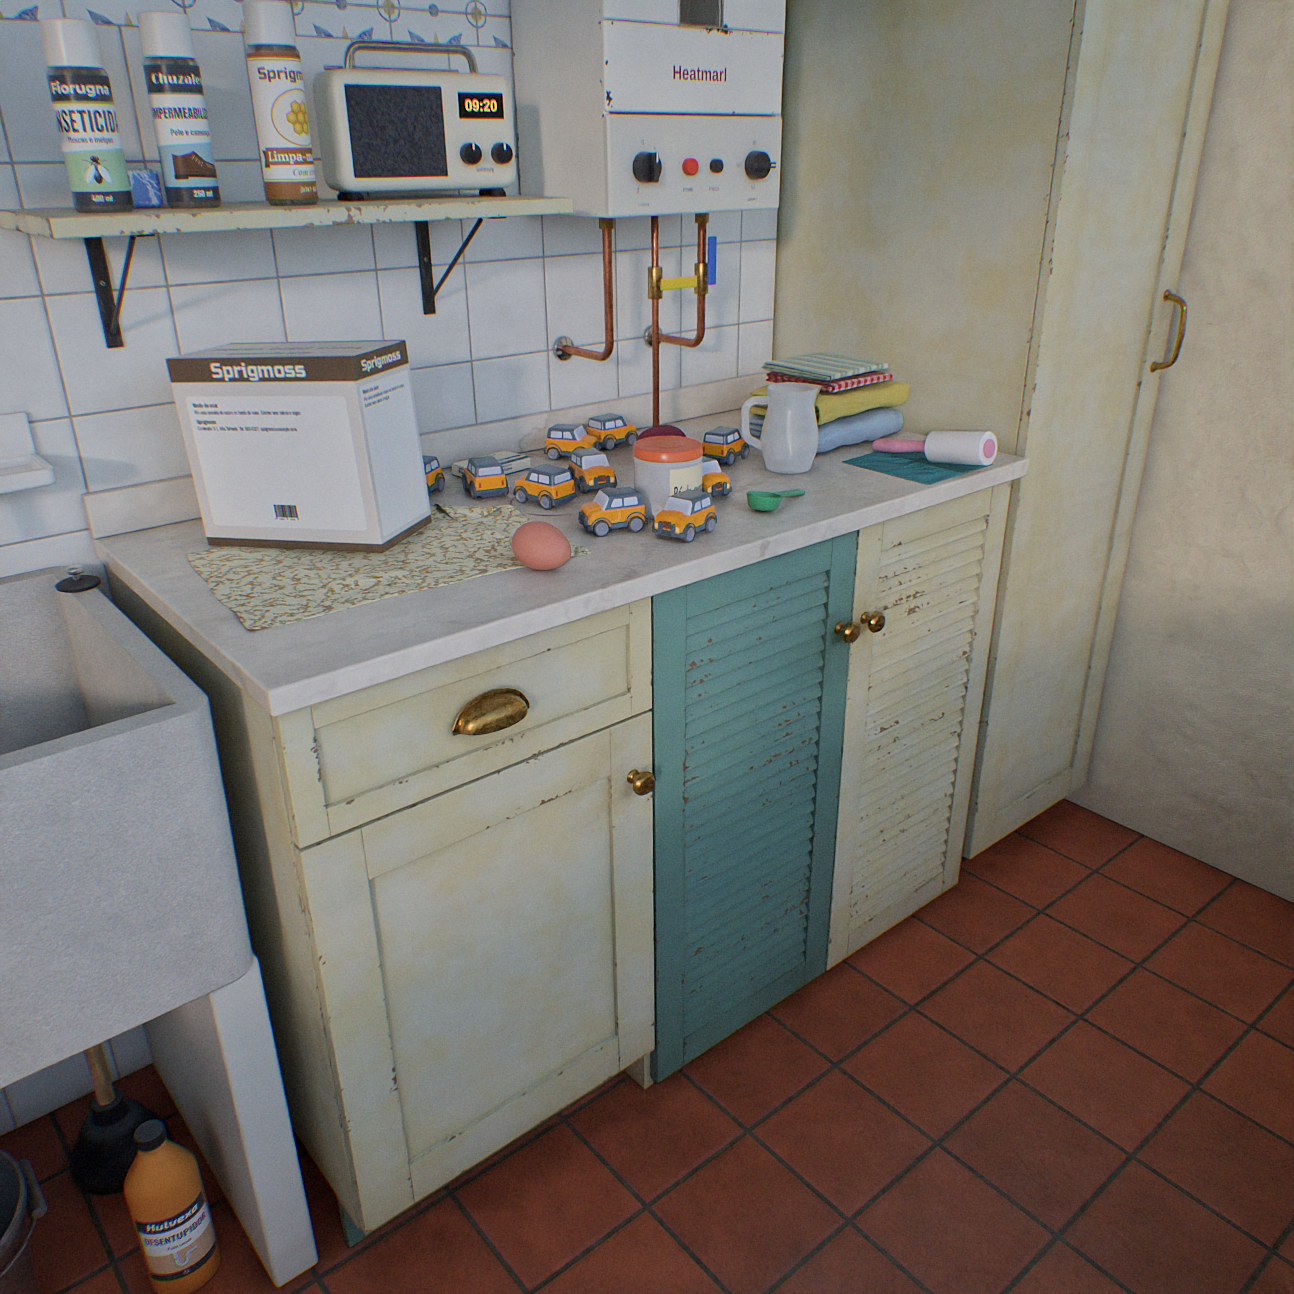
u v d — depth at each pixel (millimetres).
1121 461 2068
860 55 1852
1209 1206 1527
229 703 1193
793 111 1992
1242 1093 1709
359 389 1272
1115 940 2039
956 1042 1810
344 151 1389
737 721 1565
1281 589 1993
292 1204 1392
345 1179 1386
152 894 1103
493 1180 1573
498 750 1279
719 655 1486
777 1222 1509
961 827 2102
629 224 1867
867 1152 1613
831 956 1935
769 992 1838
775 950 1819
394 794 1202
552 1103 1554
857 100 1881
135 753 1042
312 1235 1434
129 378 1433
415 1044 1353
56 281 1344
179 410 1349
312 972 1233
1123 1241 1479
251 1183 1345
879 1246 1475
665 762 1479
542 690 1305
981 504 1788
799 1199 1542
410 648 1129
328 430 1298
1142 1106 1687
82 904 1058
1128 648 2260
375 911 1246
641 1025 1632
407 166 1435
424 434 1722
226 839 1144
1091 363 1884
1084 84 1606
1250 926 2074
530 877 1392
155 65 1214
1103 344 1890
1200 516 2070
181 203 1273
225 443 1349
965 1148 1618
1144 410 2046
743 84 1640
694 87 1584
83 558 1466
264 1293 1420
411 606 1230
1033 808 2283
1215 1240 1480
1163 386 2057
